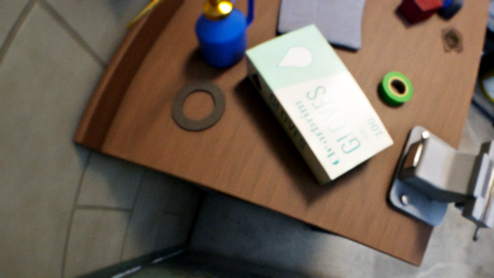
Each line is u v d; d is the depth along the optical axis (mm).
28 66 106
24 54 93
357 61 383
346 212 429
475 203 355
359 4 344
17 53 85
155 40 276
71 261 321
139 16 141
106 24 174
